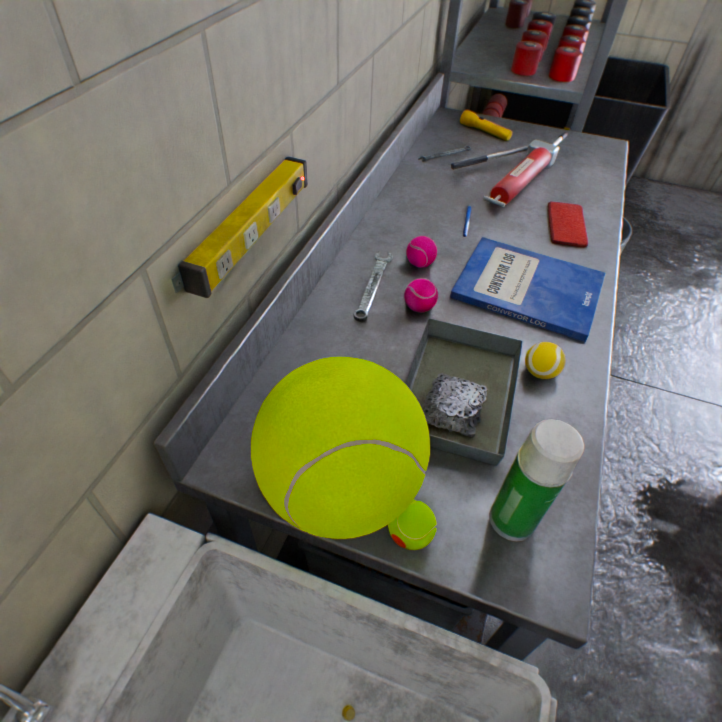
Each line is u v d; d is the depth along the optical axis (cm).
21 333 48.8
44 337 51.4
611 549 165.9
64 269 51.3
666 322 237.3
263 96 76.3
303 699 90.2
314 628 85.9
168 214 63.8
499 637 86.9
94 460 64.1
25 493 55.0
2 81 40.4
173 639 72.4
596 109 229.7
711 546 167.5
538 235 124.2
